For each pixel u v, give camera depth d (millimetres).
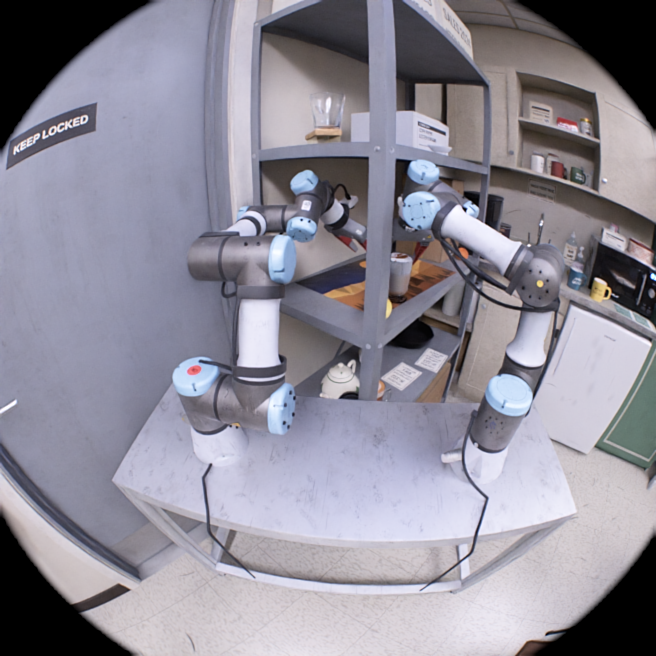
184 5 316
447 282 992
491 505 466
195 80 519
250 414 470
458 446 552
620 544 676
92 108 355
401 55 730
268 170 757
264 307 453
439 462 572
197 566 925
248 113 612
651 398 947
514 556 530
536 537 468
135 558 820
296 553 1043
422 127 734
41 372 477
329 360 1336
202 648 561
